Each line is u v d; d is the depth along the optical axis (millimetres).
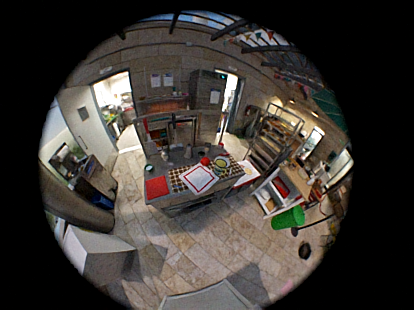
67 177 449
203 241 989
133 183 1532
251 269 615
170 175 701
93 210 633
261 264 633
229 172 756
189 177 698
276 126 970
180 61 1052
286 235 859
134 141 2568
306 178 673
